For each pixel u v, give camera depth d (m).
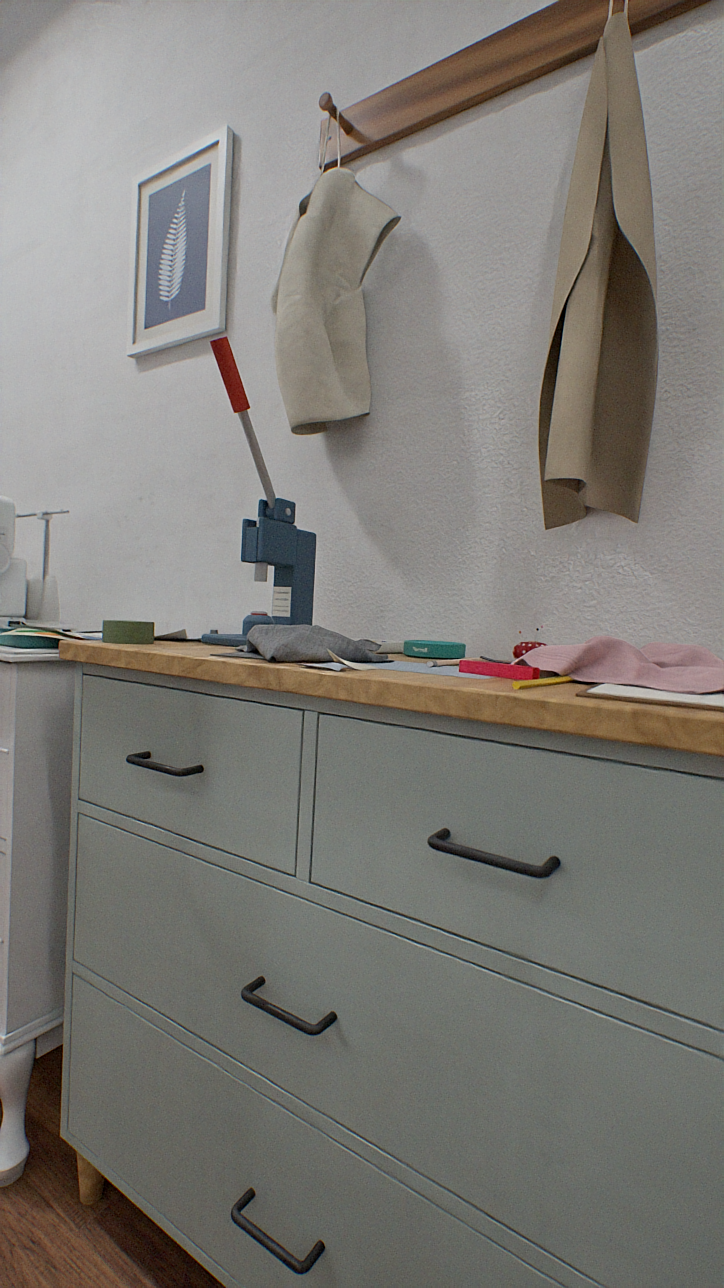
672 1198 0.469
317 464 1.212
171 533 1.454
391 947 0.606
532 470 0.974
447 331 1.054
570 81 0.937
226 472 1.351
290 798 0.676
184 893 0.774
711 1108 0.454
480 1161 0.555
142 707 0.817
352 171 1.160
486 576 1.018
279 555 1.013
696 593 0.848
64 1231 0.893
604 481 0.899
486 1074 0.551
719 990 0.450
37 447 1.775
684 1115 0.464
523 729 0.530
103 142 1.590
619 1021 0.489
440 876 0.575
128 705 0.834
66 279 1.688
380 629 1.133
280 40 1.256
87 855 0.890
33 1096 1.132
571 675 0.643
